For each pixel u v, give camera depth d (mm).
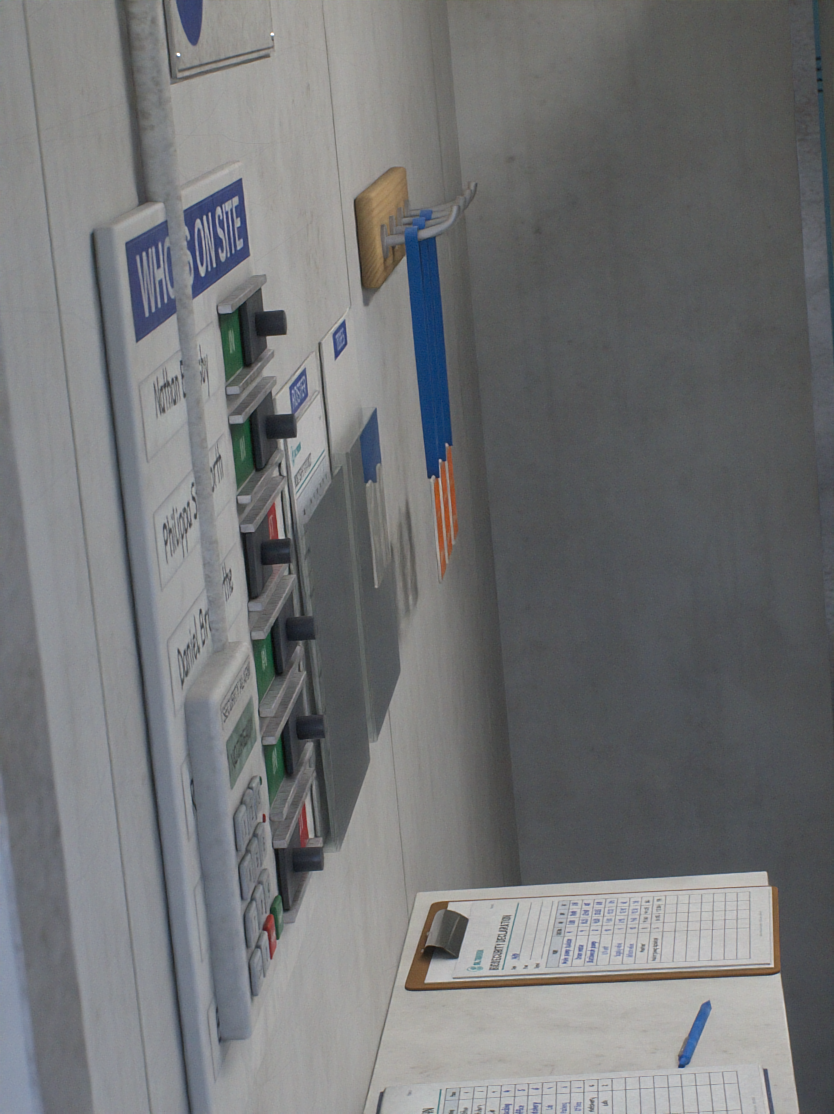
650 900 2597
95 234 1392
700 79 3969
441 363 2830
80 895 1268
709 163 3992
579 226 4024
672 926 2522
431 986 2436
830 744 4152
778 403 4054
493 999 2402
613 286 4038
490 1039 2313
